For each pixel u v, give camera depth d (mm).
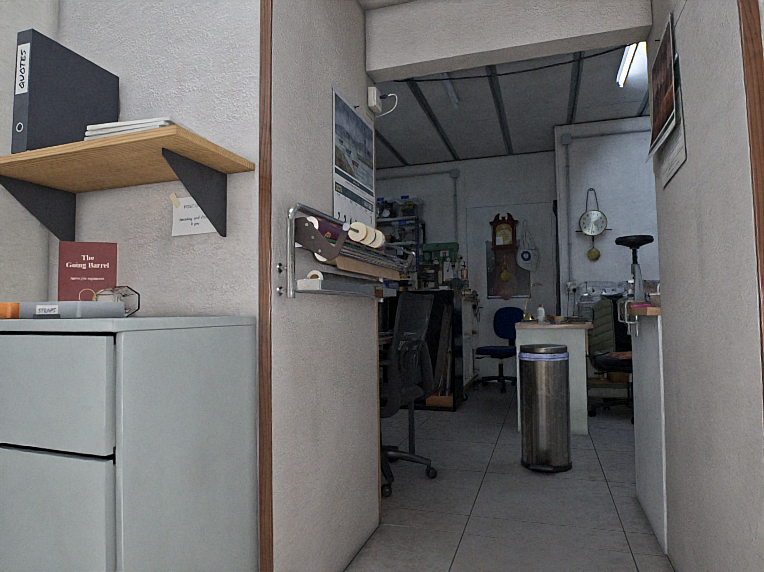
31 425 899
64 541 862
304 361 1431
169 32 1423
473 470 2688
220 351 1126
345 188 1757
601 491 2331
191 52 1393
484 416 4061
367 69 2011
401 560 1716
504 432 3516
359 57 1948
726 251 1090
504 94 4360
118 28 1488
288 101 1383
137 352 894
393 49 1979
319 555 1481
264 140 1290
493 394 5118
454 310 4343
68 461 866
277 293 1292
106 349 852
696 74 1244
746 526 1001
